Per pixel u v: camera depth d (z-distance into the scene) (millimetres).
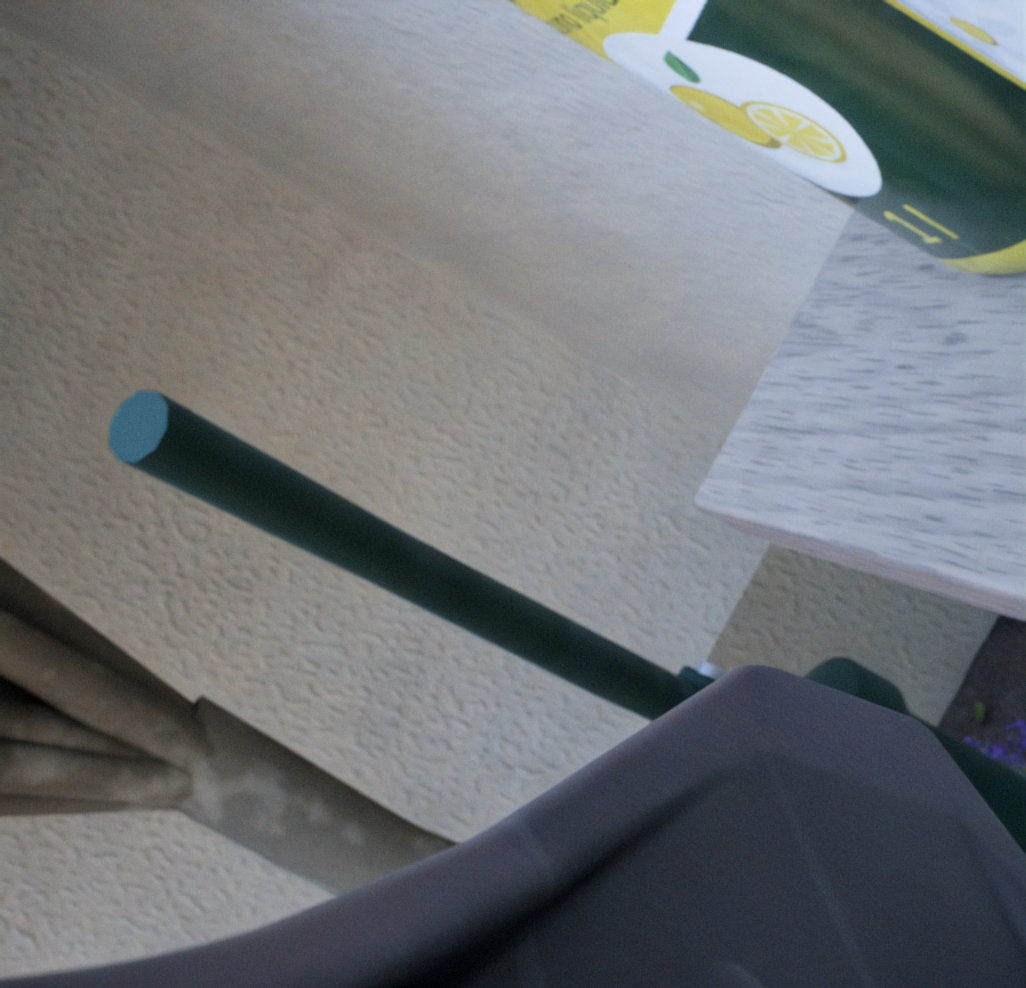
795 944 112
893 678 3105
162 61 2362
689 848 113
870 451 606
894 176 544
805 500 630
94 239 2842
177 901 2937
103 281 2849
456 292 2939
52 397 2849
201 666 2916
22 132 2812
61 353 2846
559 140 1687
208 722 2341
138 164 2844
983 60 515
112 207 2843
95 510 2872
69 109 2821
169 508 2890
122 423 892
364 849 2366
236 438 920
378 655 2961
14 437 2844
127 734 2274
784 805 122
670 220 1763
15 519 2853
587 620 3013
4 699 2229
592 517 3002
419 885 90
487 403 2960
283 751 2374
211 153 2861
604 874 107
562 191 1886
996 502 523
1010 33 398
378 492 2942
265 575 2922
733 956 108
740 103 546
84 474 2865
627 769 114
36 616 2261
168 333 2871
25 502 2853
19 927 2899
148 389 2872
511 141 1789
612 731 3033
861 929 116
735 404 2630
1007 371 553
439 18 1501
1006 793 1475
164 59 2340
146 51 2351
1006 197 534
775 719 129
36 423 2848
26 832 2890
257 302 2890
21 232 2823
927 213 555
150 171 2848
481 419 2961
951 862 126
